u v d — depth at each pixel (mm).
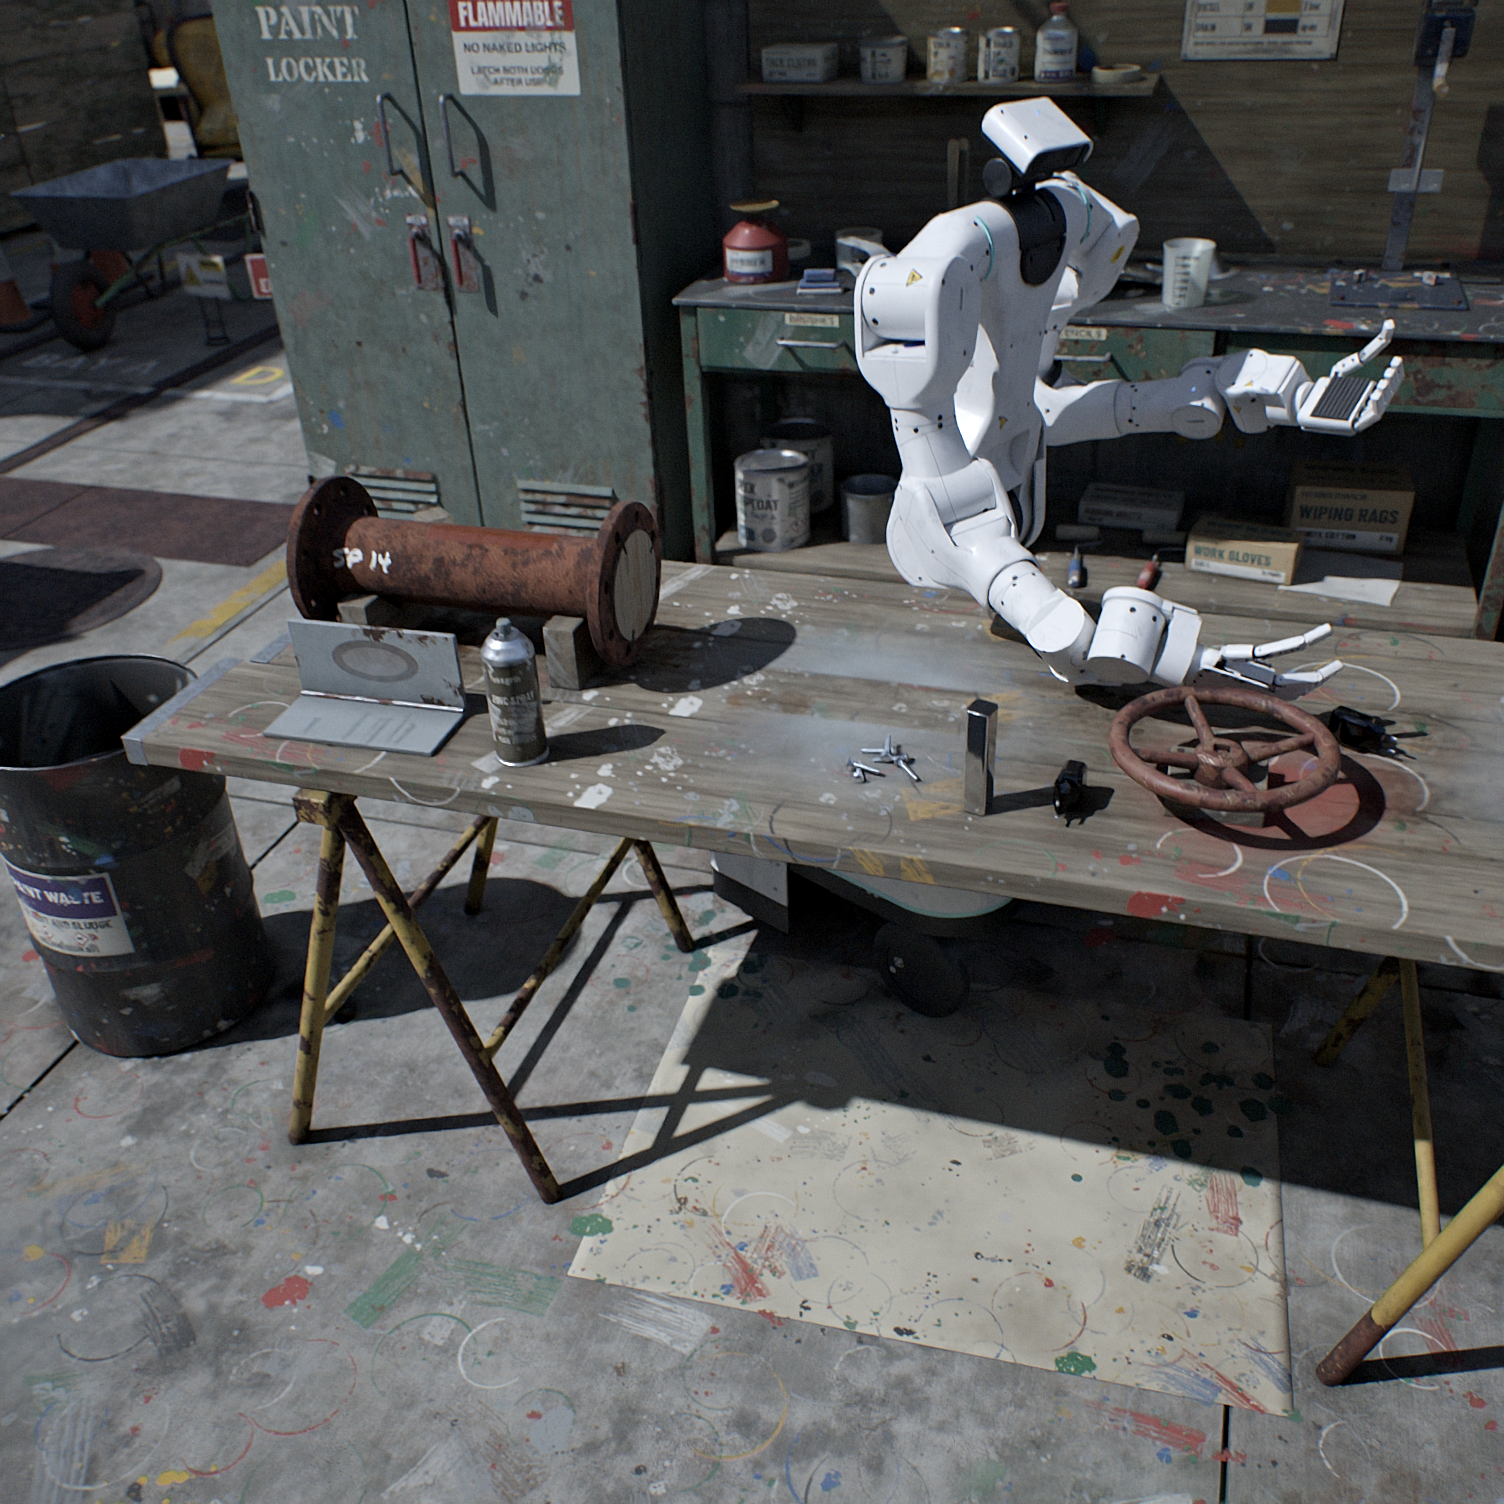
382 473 3837
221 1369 1976
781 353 3251
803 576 2247
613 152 3222
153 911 2356
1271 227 3364
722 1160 2251
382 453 3814
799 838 1659
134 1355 2000
